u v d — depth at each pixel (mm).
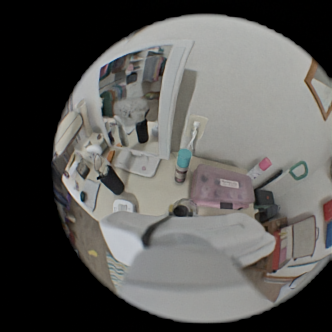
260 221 1270
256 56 129
